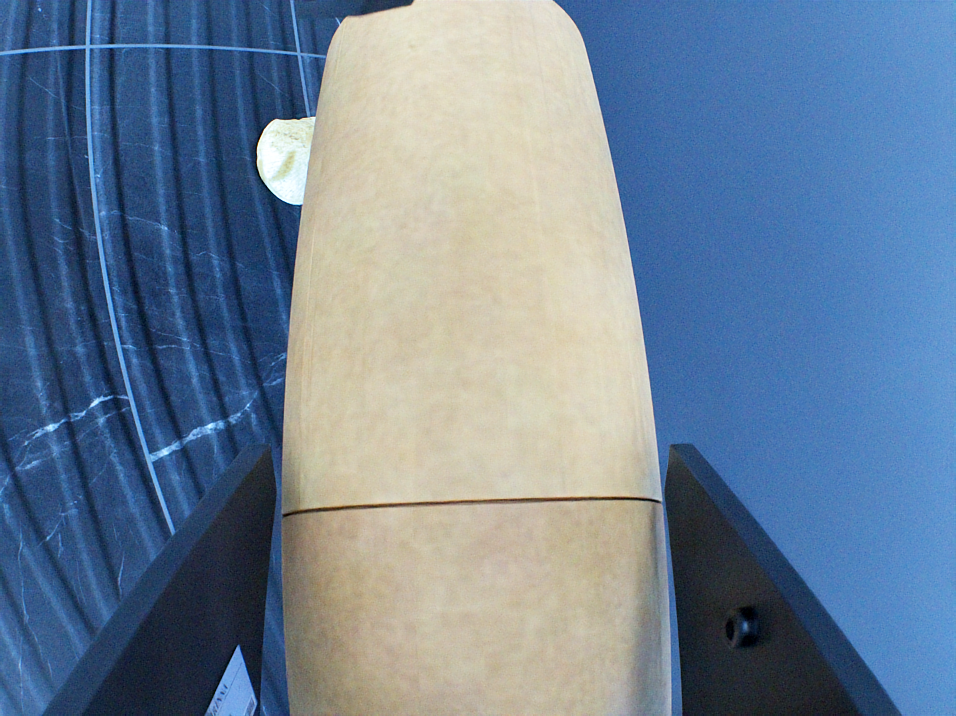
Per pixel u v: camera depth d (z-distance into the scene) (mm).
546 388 98
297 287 124
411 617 85
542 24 136
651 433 115
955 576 401
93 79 239
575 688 82
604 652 86
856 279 432
